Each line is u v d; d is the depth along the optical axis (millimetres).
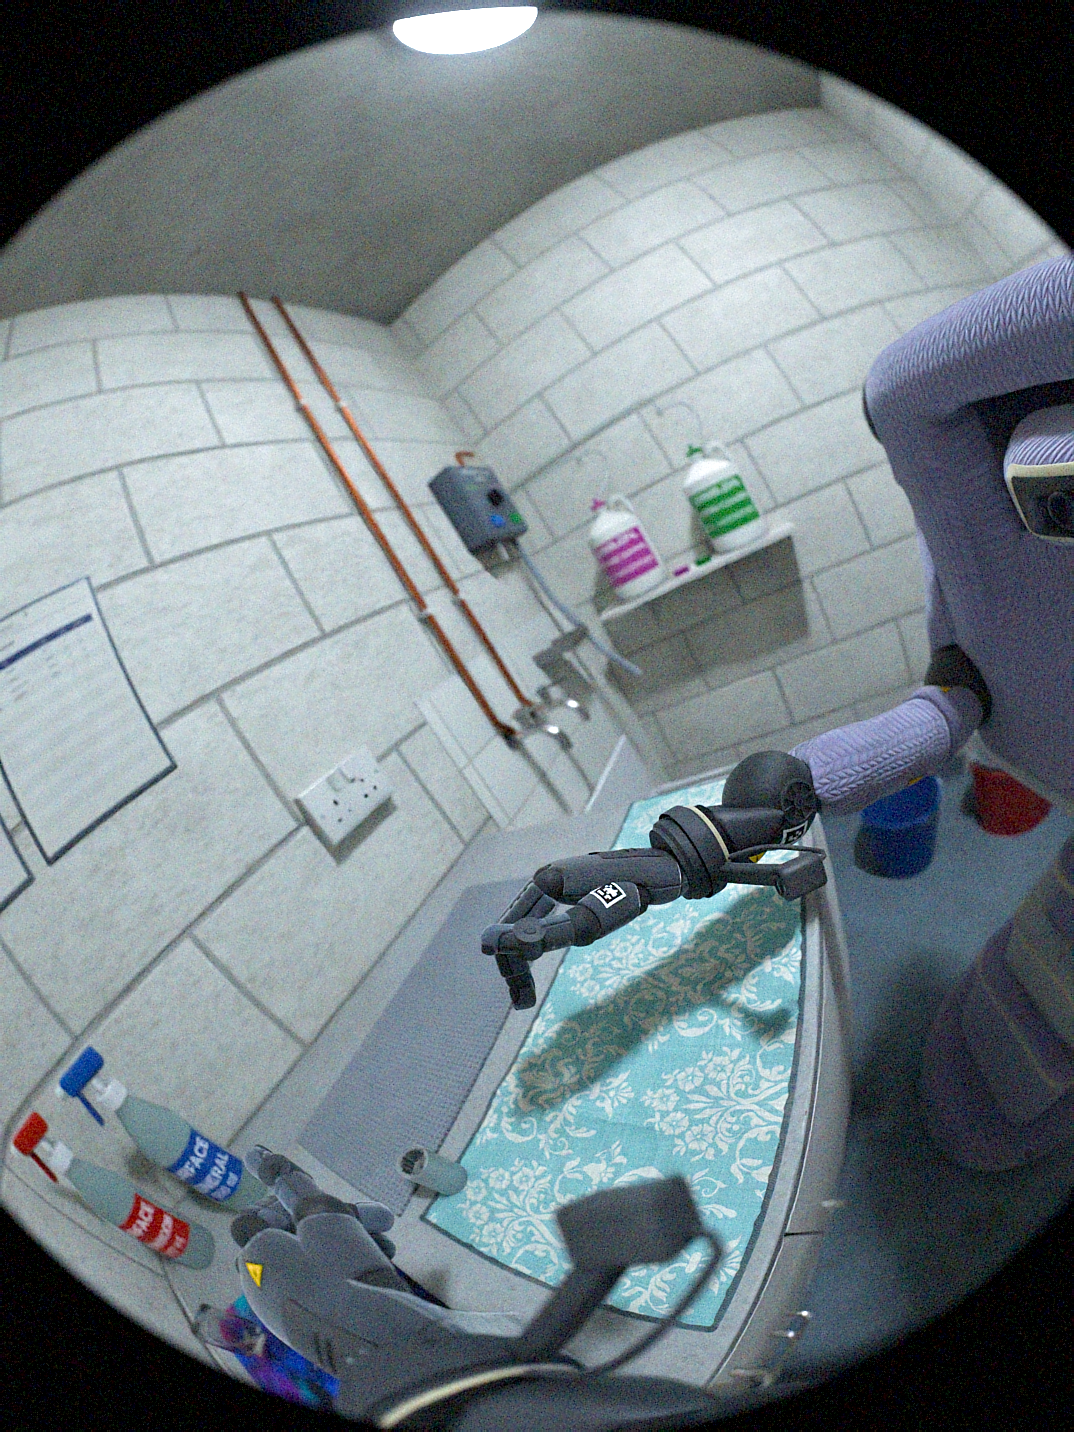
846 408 801
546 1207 170
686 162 471
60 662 322
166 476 478
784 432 924
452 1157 235
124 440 406
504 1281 116
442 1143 251
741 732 1423
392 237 695
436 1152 242
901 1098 486
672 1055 251
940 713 274
